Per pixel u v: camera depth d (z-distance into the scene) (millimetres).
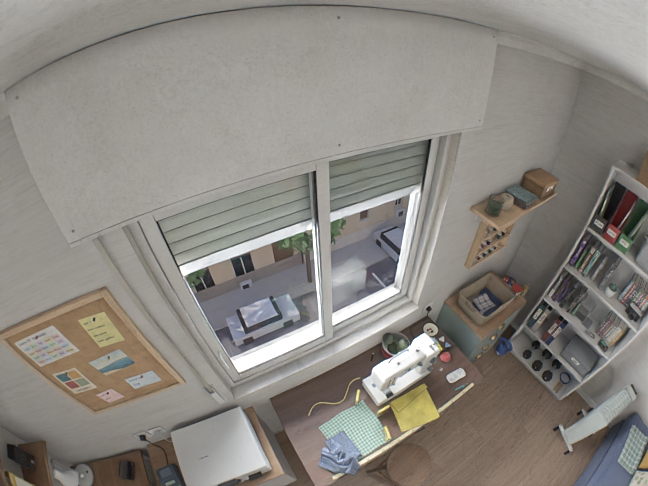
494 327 1806
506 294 1904
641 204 1229
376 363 1731
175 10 290
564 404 1946
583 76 1313
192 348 1004
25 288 526
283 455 1765
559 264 2015
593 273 1649
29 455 626
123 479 1064
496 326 1810
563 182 1782
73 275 605
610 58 365
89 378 793
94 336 723
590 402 1853
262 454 1215
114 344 783
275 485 1478
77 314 653
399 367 1413
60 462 943
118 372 855
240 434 1249
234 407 1442
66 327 649
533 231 2176
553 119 1415
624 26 103
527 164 1530
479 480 1615
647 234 1232
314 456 1308
